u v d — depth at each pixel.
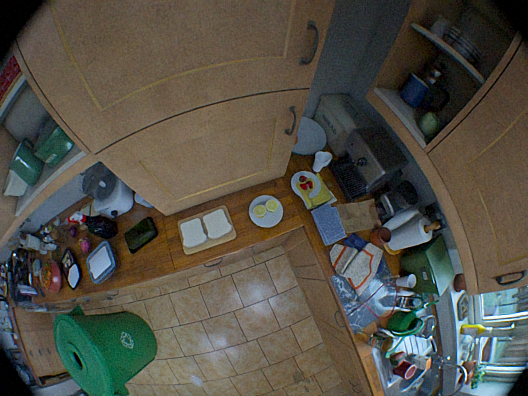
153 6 0.107
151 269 0.637
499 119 0.113
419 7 0.130
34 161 0.182
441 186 0.355
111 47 0.127
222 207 0.762
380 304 0.654
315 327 1.360
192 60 0.240
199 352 1.170
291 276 1.537
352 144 0.669
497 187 0.172
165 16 0.135
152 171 0.460
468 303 0.476
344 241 0.746
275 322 1.362
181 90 0.284
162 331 1.196
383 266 0.727
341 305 0.653
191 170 0.547
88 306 1.087
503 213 0.159
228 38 0.226
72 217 0.409
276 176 0.829
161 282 1.040
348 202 0.842
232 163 0.612
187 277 1.226
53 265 0.446
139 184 0.467
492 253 0.191
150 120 0.308
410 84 0.388
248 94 0.367
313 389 1.072
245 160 0.628
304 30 0.241
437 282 0.500
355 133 0.633
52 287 0.383
